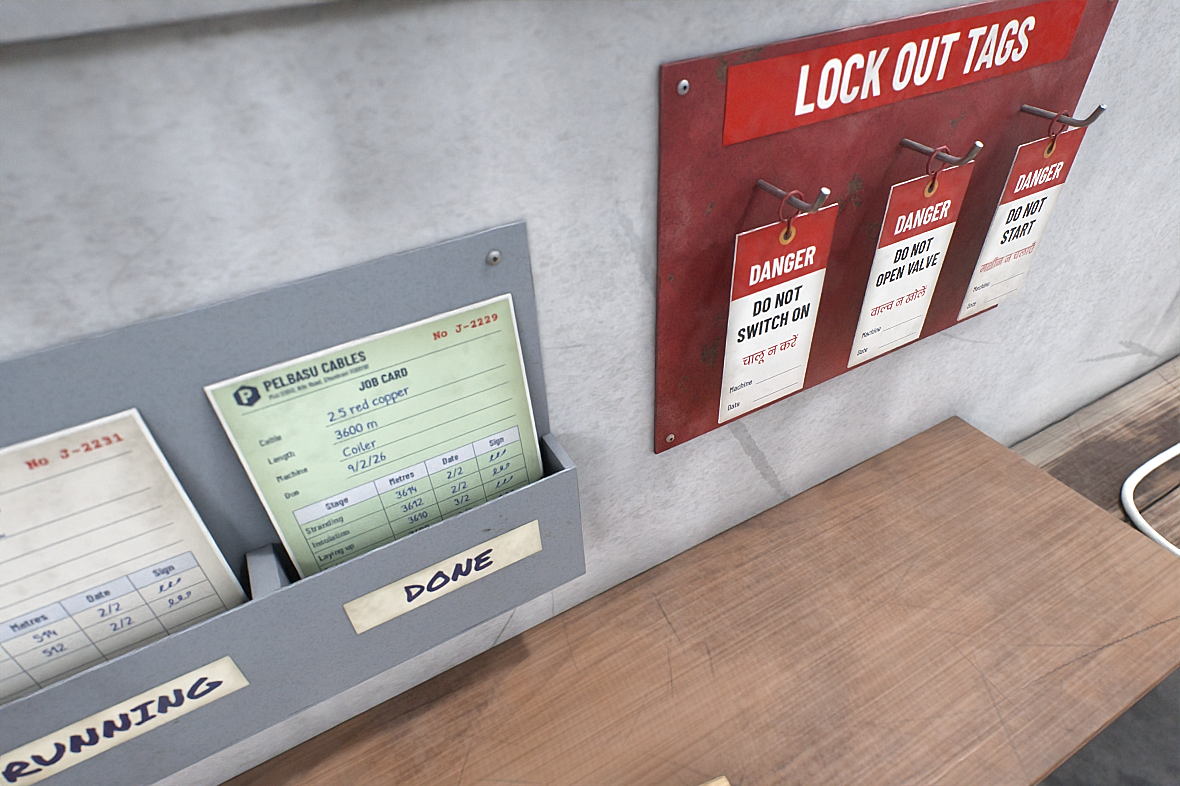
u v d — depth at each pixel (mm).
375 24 254
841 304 492
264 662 359
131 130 236
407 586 380
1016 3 409
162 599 333
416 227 306
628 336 410
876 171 431
